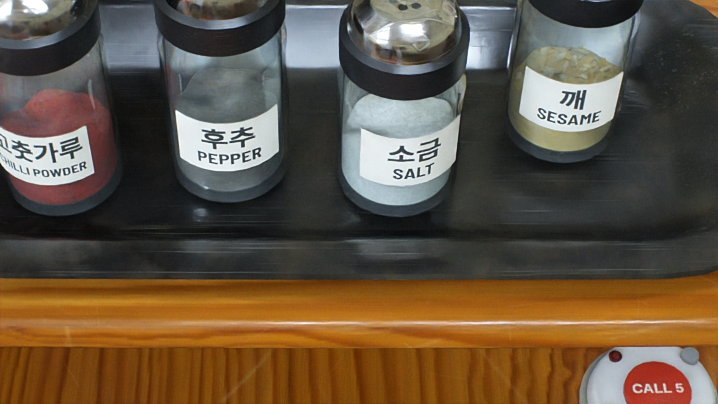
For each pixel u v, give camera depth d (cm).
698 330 43.9
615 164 47.7
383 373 66.0
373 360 66.5
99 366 65.8
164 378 65.5
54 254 42.2
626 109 49.4
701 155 47.1
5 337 43.5
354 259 42.4
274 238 43.4
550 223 45.9
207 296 44.0
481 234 45.3
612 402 63.6
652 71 50.0
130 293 44.0
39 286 44.1
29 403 64.4
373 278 42.0
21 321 43.3
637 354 65.3
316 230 45.3
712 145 46.9
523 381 65.9
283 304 43.9
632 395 63.3
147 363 66.0
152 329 43.4
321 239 43.1
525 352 67.0
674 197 46.7
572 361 66.7
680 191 46.8
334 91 49.6
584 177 47.3
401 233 45.3
